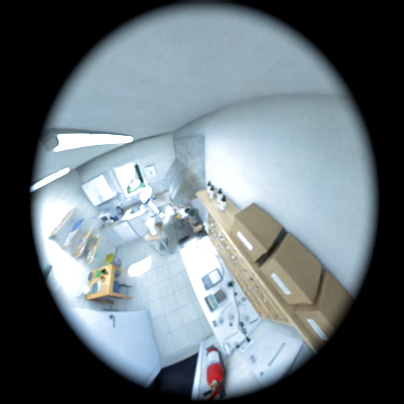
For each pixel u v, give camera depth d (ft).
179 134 4.970
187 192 3.258
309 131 0.476
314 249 0.632
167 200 7.769
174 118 2.109
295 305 0.511
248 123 1.139
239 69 0.386
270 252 1.176
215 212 1.993
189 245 4.586
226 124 1.564
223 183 2.381
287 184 0.914
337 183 0.352
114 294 2.565
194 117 2.322
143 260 6.102
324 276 0.404
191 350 2.008
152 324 2.814
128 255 6.188
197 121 2.549
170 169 4.618
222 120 1.613
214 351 1.105
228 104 1.239
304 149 0.593
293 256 0.704
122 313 1.784
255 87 0.583
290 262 0.667
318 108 0.304
